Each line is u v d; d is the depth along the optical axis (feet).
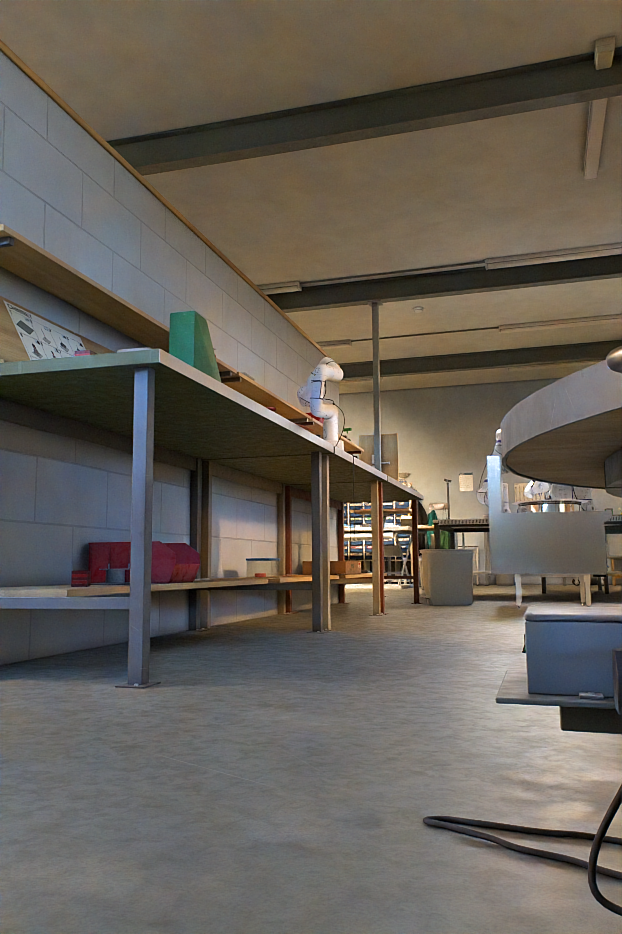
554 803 3.274
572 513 17.662
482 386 41.698
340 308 29.412
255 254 24.300
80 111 16.738
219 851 2.743
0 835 2.942
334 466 13.801
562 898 2.352
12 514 8.367
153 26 14.158
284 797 3.368
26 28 14.224
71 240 9.652
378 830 2.945
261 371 15.989
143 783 3.610
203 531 12.830
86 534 9.681
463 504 41.266
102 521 10.039
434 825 2.967
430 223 22.215
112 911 2.282
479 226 22.447
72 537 9.395
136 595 6.634
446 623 13.416
